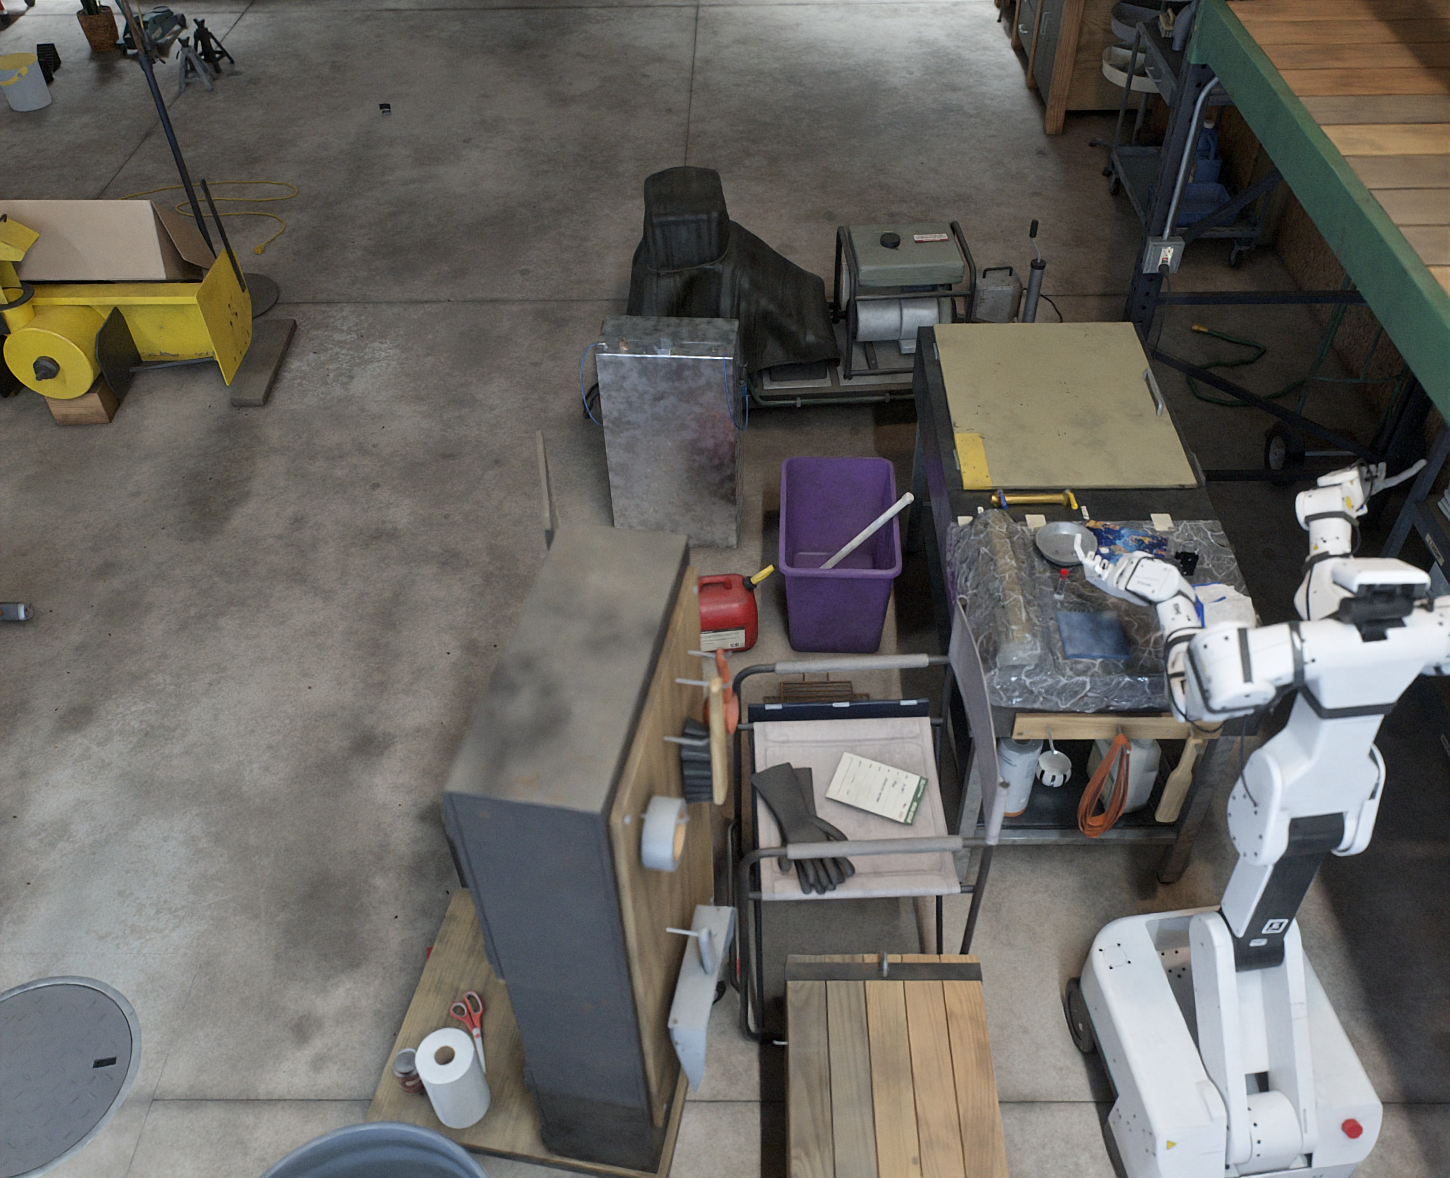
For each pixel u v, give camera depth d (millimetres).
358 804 3782
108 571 4546
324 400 5288
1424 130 2717
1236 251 5849
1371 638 2140
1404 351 2307
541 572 2117
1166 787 3061
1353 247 2501
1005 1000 3292
